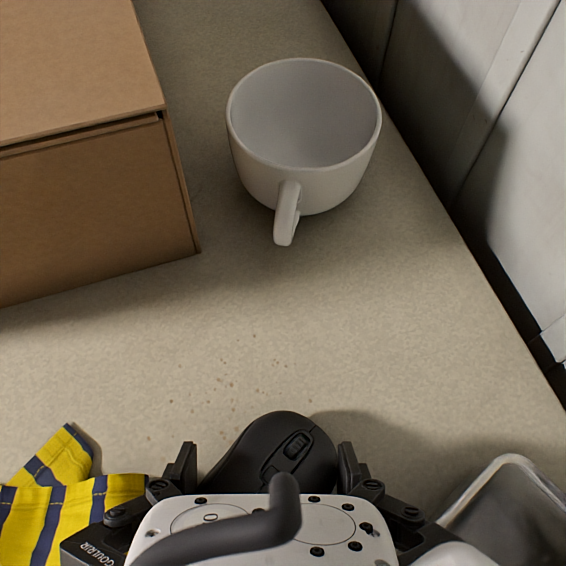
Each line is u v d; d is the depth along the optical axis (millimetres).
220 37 479
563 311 331
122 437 311
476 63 343
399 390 328
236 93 349
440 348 342
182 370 331
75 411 318
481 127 351
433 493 300
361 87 355
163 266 366
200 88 448
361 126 374
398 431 316
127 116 247
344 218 388
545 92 293
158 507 209
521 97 312
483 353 341
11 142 238
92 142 251
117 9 281
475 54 341
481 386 331
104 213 299
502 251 375
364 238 380
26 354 334
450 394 328
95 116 245
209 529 77
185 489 250
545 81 290
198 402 322
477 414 322
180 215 325
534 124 308
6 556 269
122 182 282
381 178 406
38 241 301
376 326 348
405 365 336
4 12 278
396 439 314
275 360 336
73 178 268
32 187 264
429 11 376
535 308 358
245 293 358
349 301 356
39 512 287
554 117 291
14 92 251
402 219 389
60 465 301
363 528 192
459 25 348
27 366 331
